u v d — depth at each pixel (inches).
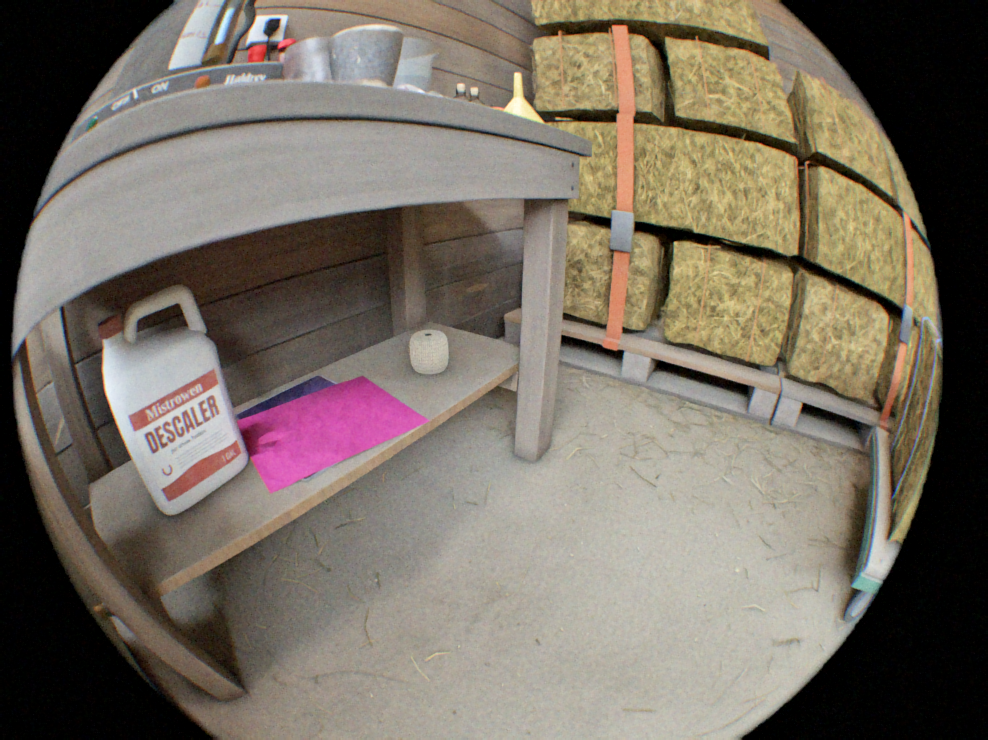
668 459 34.41
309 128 10.19
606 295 49.49
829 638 8.02
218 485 17.36
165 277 21.68
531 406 33.19
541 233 27.32
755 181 31.34
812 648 8.97
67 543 3.92
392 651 17.89
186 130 6.68
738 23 20.81
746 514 25.96
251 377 30.53
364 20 26.56
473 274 52.99
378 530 27.49
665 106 41.47
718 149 32.70
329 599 21.04
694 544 24.38
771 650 12.28
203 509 15.77
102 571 5.72
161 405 13.77
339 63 11.81
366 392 27.83
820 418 37.06
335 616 19.81
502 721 13.27
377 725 12.37
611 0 29.79
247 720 9.08
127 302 19.11
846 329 29.14
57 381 11.29
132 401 12.19
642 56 33.44
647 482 31.77
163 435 13.93
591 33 38.25
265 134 9.04
